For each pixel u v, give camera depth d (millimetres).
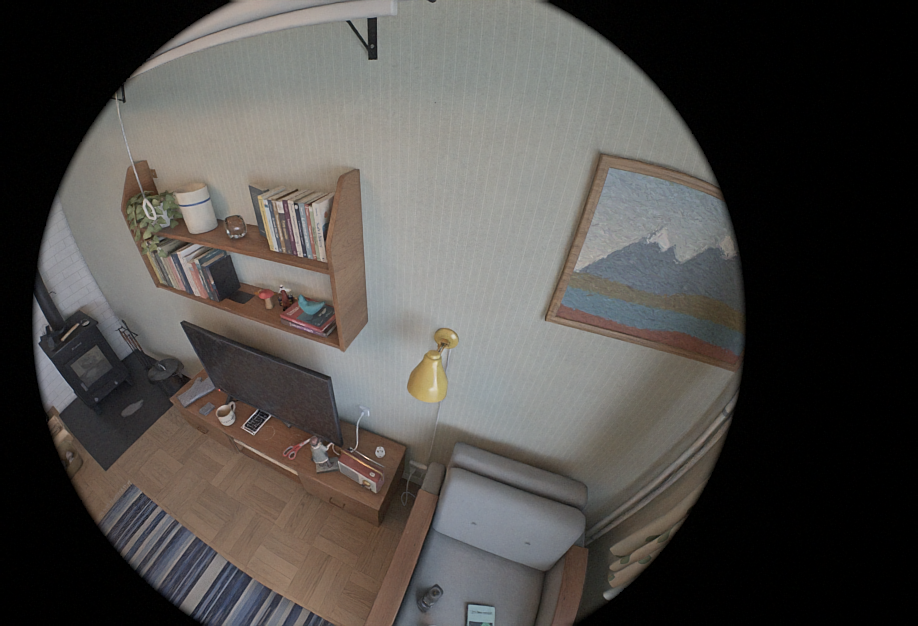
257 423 1747
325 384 1264
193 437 2150
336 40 682
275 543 1639
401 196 869
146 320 2289
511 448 1338
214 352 1550
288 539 1660
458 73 635
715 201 533
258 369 1443
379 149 814
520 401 1148
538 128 638
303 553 1605
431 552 1279
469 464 1230
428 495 1308
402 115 738
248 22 421
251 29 427
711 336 697
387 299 1120
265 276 1331
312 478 1519
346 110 783
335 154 872
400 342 1227
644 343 790
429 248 930
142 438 2116
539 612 1075
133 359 2747
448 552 1277
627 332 804
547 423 1157
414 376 935
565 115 601
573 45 512
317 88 775
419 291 1040
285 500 1836
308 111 824
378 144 807
